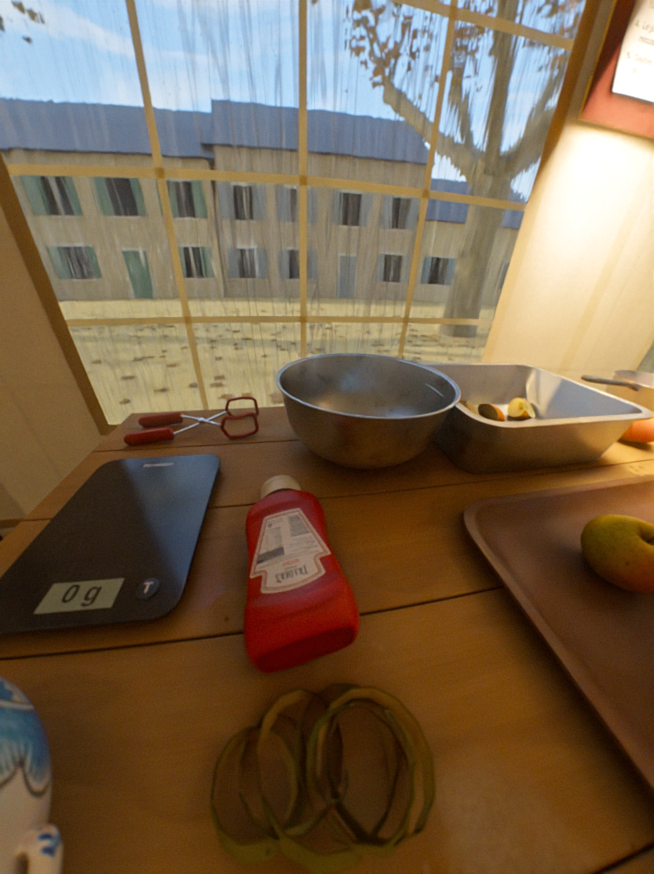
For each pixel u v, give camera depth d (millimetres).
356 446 298
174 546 245
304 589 182
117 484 315
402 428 281
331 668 181
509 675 177
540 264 623
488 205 545
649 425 428
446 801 129
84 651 184
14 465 672
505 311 672
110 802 124
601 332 750
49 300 500
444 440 417
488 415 523
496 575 227
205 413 526
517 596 207
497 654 189
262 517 247
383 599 225
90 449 683
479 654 189
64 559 226
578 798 128
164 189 448
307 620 163
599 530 231
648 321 755
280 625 162
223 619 207
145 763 137
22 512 748
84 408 625
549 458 380
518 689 170
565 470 392
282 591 183
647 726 149
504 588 234
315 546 215
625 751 130
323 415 286
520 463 375
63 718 150
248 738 148
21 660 173
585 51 433
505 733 151
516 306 670
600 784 131
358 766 140
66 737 143
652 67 433
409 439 297
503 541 275
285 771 138
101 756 138
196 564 248
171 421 472
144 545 244
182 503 293
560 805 126
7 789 84
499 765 140
